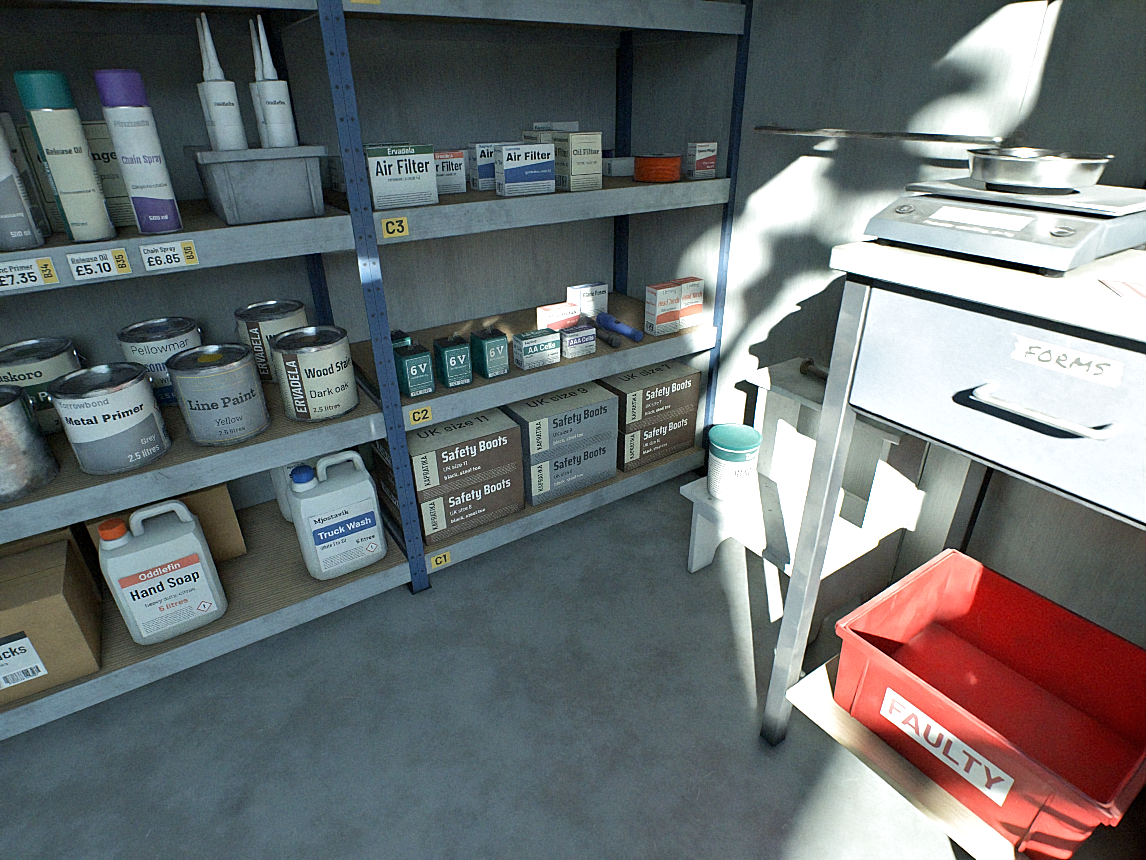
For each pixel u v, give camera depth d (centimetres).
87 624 124.8
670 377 187.8
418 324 184.8
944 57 117.0
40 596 114.2
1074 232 63.6
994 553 134.8
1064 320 59.8
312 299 165.7
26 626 113.9
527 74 174.2
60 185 94.0
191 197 142.3
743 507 146.1
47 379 124.6
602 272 214.3
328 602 145.5
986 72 112.0
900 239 75.1
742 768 115.7
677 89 173.5
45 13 116.3
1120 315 56.0
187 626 132.6
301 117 148.4
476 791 112.4
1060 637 106.0
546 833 105.7
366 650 141.9
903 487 138.2
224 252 107.2
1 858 101.4
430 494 154.3
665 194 154.4
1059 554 123.8
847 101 134.9
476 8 114.5
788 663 109.5
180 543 125.8
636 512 188.6
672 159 155.4
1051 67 103.9
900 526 145.5
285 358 125.3
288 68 143.1
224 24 132.1
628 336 173.8
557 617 150.6
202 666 137.9
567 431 171.0
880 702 100.4
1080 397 62.7
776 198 156.7
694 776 114.5
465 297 189.8
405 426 139.3
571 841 104.5
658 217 193.8
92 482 111.1
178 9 123.7
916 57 121.0
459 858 102.2
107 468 113.0
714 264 179.9
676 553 171.4
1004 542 132.4
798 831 105.4
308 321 167.2
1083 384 62.2
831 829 105.5
